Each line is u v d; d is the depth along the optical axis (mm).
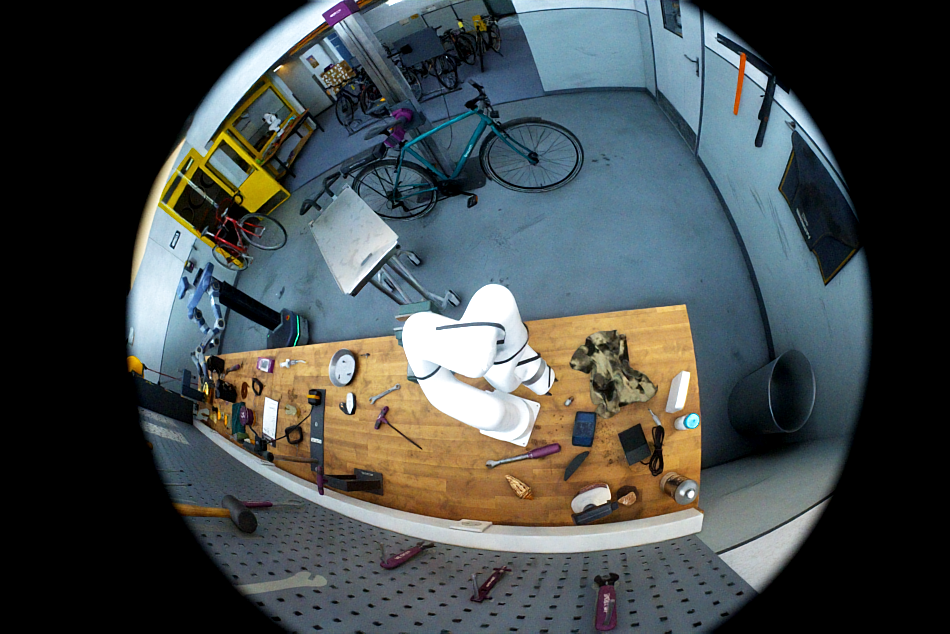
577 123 2484
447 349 489
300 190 3779
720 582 198
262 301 3055
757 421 1012
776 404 1168
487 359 489
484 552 551
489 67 3562
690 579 251
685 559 332
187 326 2512
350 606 220
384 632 179
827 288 688
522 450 841
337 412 1062
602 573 380
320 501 749
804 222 732
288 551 319
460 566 458
